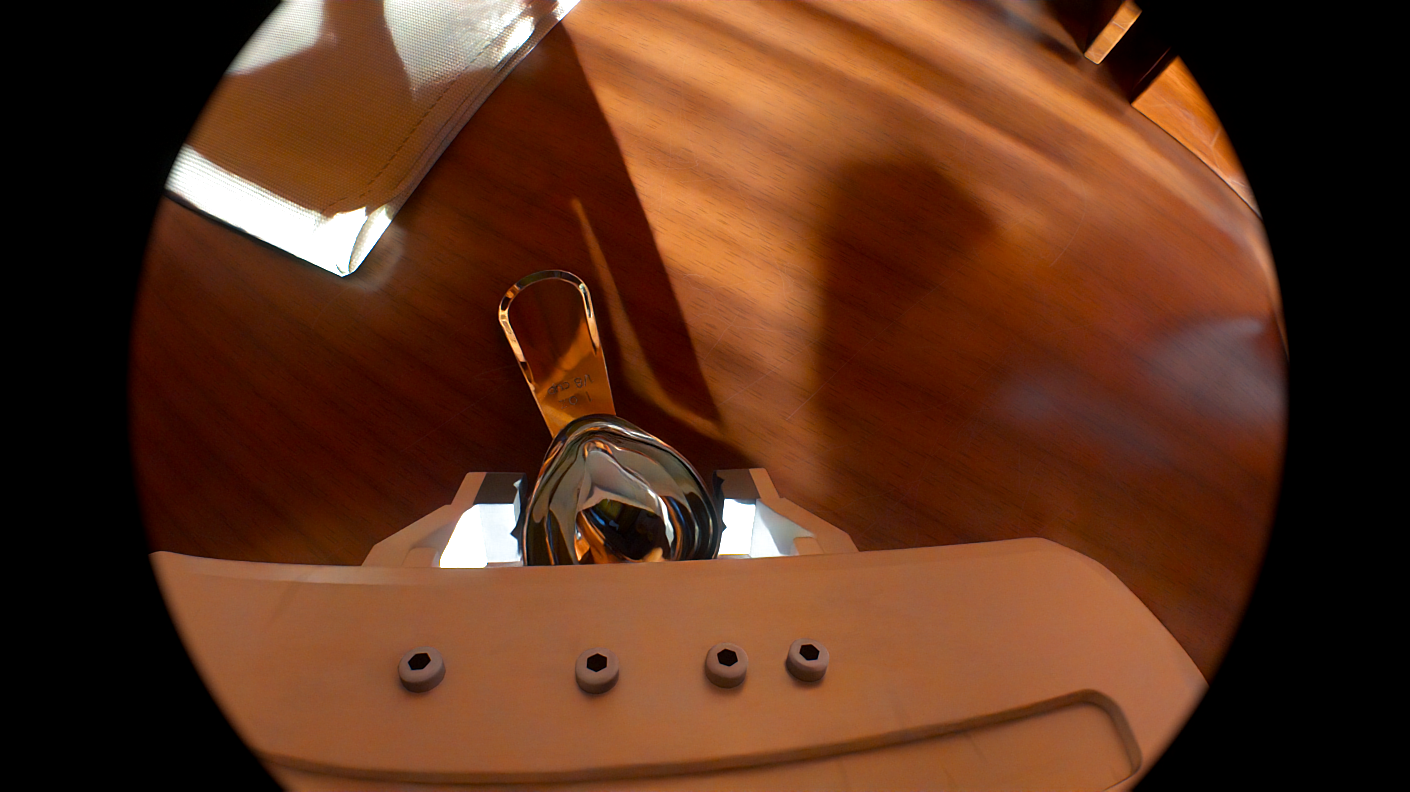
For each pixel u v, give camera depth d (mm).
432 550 98
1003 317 175
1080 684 68
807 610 81
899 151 189
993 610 83
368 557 93
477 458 151
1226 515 163
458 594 78
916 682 69
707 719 63
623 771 56
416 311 161
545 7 190
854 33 204
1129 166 199
